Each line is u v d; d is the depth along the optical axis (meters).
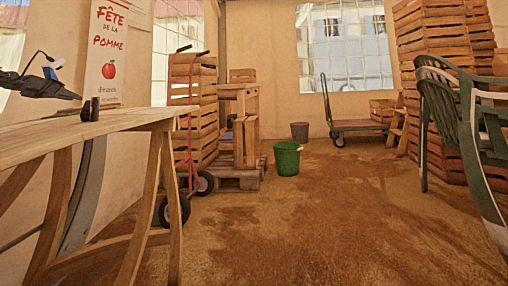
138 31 2.138
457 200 1.789
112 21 1.705
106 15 1.651
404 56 2.616
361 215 1.582
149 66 2.268
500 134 1.450
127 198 1.860
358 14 4.104
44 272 1.215
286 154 2.336
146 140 2.132
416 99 2.473
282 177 2.322
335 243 1.336
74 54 1.488
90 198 1.514
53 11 1.388
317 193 1.941
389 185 1.994
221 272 1.209
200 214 1.689
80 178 1.488
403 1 2.576
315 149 3.220
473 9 2.691
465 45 2.169
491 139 1.451
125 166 1.853
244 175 2.032
